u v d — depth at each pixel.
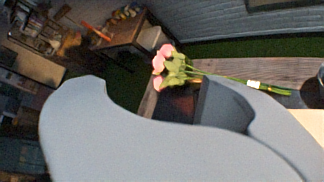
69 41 2.822
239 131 0.073
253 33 1.429
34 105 6.580
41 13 2.202
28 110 1.570
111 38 1.784
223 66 0.554
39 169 0.555
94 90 0.070
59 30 2.965
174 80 0.545
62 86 0.080
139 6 1.647
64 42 2.768
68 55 2.838
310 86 0.371
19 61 4.046
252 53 1.481
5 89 9.531
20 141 0.544
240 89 0.082
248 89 0.084
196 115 0.134
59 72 4.830
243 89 0.083
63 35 3.003
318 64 0.374
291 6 1.037
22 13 2.423
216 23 1.507
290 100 0.391
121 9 1.628
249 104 0.066
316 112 0.261
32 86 6.977
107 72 3.161
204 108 0.109
